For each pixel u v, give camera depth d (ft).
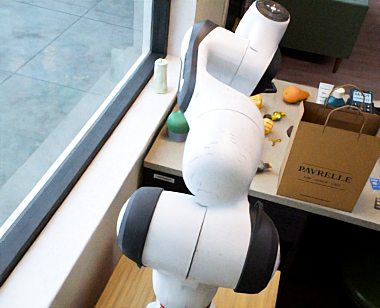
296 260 7.745
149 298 3.954
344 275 5.857
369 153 4.084
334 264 7.704
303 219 4.718
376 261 5.986
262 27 2.793
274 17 2.796
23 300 3.266
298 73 12.599
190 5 5.659
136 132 4.813
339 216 4.555
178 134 5.057
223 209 1.962
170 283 2.153
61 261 3.527
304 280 7.460
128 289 4.001
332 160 4.219
